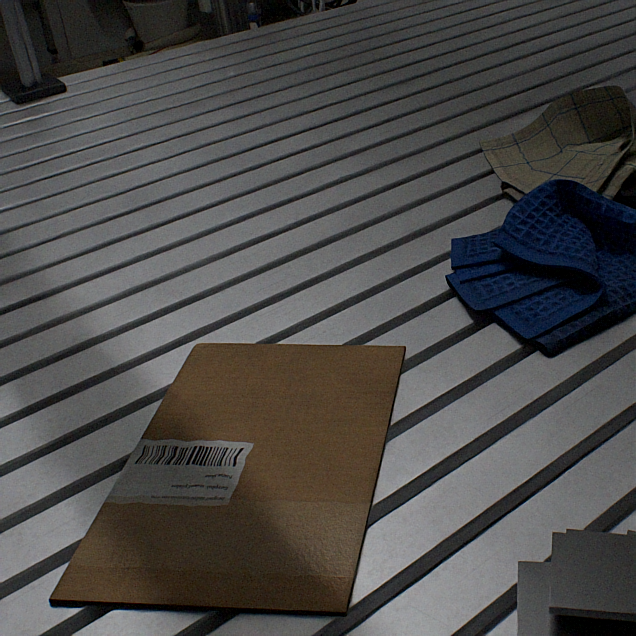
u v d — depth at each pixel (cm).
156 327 64.0
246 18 325.2
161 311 66.1
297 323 63.7
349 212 78.5
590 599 38.8
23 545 46.7
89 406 56.5
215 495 48.8
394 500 49.0
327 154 89.9
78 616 42.9
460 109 99.2
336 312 65.8
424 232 75.5
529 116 96.5
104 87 111.8
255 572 44.1
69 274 71.1
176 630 41.8
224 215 79.0
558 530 46.0
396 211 78.7
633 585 39.3
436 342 60.9
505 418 53.8
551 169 80.5
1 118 103.1
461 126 94.8
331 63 115.7
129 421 55.1
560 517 46.8
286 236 75.1
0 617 42.8
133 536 46.5
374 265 70.3
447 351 60.0
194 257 72.7
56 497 50.1
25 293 68.9
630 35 121.5
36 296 68.6
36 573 45.7
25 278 70.9
